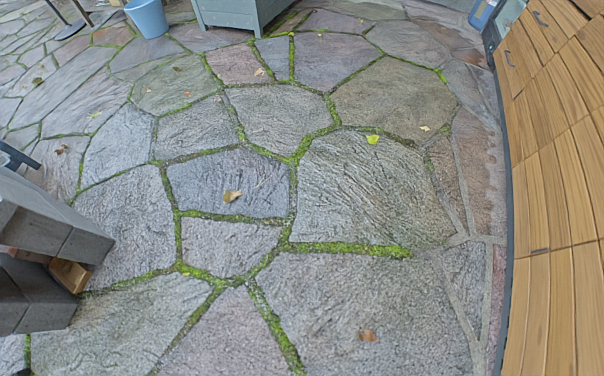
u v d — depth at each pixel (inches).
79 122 41.13
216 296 26.59
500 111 40.14
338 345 24.31
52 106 44.71
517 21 34.20
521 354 17.02
